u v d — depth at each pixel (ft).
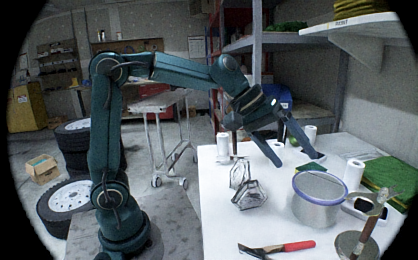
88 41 12.098
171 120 13.349
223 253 1.076
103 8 11.588
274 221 1.290
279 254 1.042
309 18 3.387
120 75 0.903
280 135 2.289
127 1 11.674
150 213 1.780
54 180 6.486
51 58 12.036
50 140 10.492
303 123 2.838
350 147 2.280
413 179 1.315
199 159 2.192
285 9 4.241
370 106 2.290
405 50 1.655
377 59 2.005
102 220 1.053
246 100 1.070
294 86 4.271
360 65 2.380
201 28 12.902
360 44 1.920
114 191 1.028
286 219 1.298
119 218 1.040
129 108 4.642
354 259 0.890
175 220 1.694
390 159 1.678
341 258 0.935
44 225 3.941
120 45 12.500
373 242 0.963
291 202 1.459
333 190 1.323
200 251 1.382
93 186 1.009
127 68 0.924
